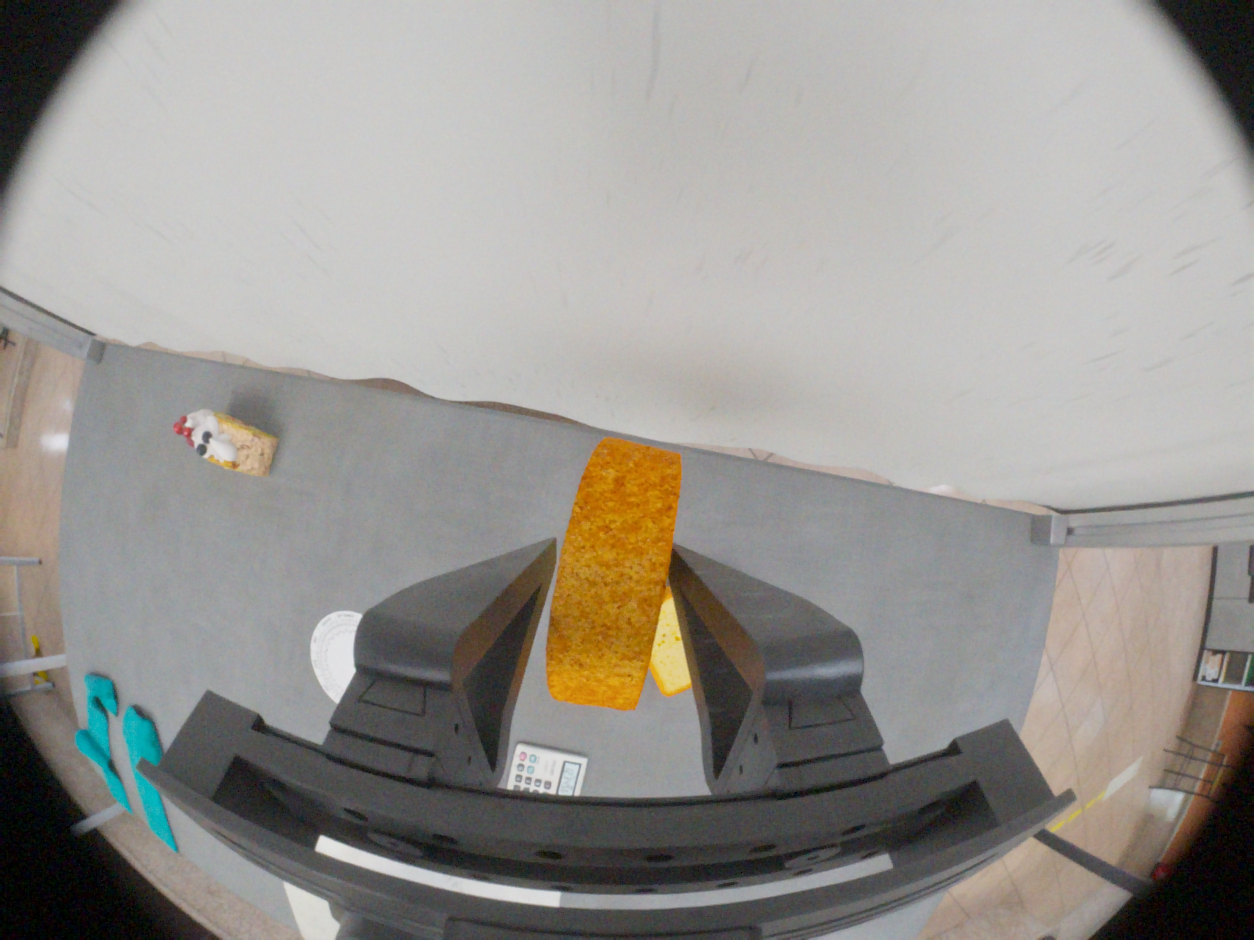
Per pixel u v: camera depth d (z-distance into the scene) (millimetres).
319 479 359
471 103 72
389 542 358
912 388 187
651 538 124
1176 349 71
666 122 72
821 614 79
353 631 340
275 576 340
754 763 63
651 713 353
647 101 67
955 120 51
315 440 364
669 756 348
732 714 92
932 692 373
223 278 170
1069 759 1085
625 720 351
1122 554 1257
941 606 388
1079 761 1085
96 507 312
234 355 1089
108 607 293
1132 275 63
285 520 350
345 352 307
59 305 190
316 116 71
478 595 84
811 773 52
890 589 386
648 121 72
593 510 127
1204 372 70
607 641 118
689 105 67
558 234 118
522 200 104
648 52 56
